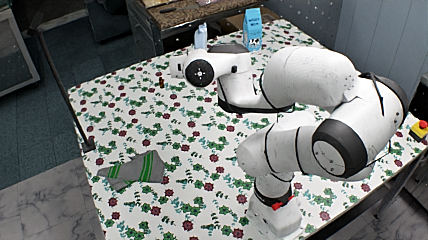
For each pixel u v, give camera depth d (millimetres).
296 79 534
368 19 2325
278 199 917
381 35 2268
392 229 1676
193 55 758
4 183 2026
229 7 1989
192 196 1095
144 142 1290
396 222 1706
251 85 802
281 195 919
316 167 621
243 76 776
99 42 3422
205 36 1053
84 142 1284
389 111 473
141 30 2311
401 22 2044
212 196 1093
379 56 2371
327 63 492
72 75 2978
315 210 1027
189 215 1040
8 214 1835
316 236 1469
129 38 3434
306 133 668
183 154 1236
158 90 1532
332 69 486
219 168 1180
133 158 1209
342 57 499
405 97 498
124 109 1443
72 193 1975
